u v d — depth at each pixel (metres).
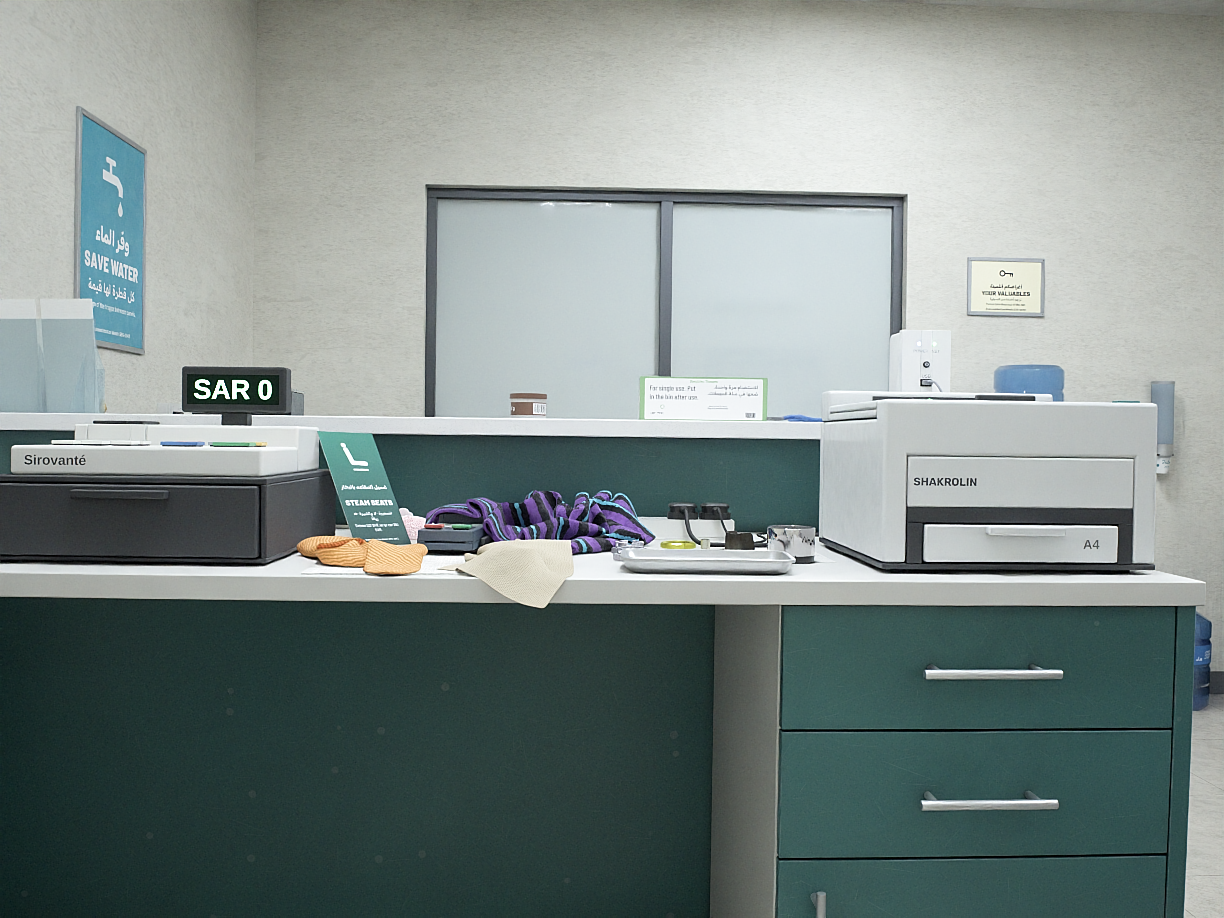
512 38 4.385
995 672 1.275
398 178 4.384
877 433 1.384
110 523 1.338
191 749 1.930
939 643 1.316
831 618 1.311
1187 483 4.501
